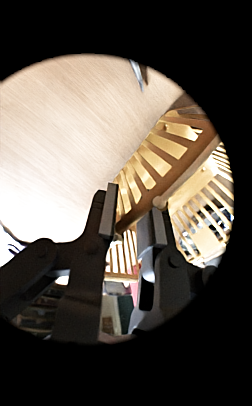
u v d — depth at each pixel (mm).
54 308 2523
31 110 90
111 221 54
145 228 59
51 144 111
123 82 79
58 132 104
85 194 150
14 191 143
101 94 85
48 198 152
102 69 73
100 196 71
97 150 116
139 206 61
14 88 77
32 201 154
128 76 76
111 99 88
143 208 58
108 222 54
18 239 211
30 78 74
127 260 284
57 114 94
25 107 88
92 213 62
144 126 102
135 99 87
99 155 119
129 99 87
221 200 110
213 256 338
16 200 152
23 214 169
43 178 134
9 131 99
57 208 164
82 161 123
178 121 63
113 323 2174
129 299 2301
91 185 142
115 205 61
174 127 97
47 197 151
